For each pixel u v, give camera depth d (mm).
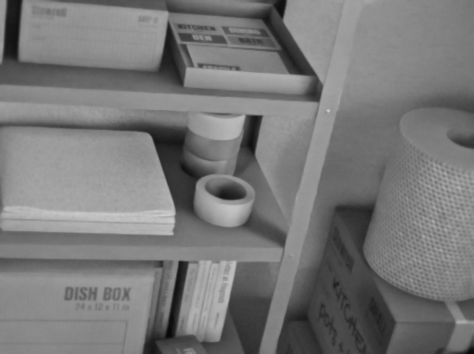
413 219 1982
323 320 2337
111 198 1809
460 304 2043
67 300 1831
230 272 2080
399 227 2013
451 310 2020
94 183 1844
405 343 1988
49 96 1575
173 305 2164
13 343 1858
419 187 1952
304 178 1764
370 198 2331
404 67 2165
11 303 1809
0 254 1709
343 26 1623
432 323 1976
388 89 2185
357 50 2117
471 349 2096
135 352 1932
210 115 1933
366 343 2088
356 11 1614
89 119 2061
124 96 1604
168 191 1857
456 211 1937
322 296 2352
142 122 2093
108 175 1877
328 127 1719
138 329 1904
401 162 1983
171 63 1726
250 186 1917
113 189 1837
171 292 2078
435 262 1998
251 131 2142
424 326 1975
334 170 2266
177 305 2128
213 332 2155
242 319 2439
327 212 2325
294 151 2215
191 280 2067
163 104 1628
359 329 2128
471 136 2047
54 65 1639
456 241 1970
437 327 1984
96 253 1752
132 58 1661
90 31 1622
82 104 1595
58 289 1814
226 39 1851
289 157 2221
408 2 2083
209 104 1647
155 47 1658
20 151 1881
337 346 2243
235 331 2216
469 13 2129
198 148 1974
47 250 1726
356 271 2159
